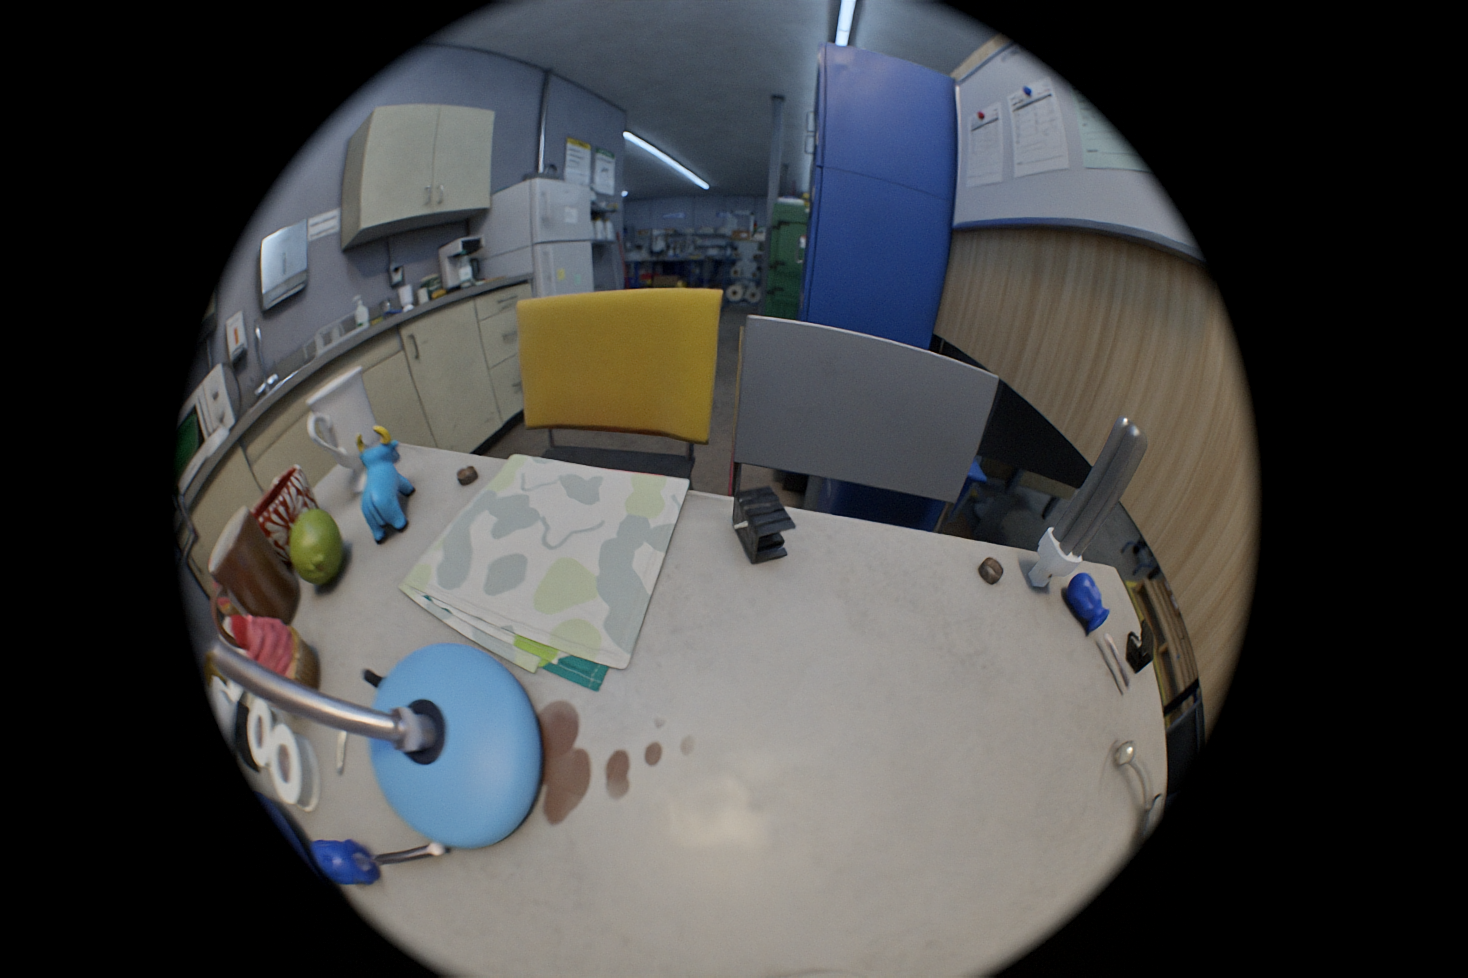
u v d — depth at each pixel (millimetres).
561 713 124
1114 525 1352
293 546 104
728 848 84
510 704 107
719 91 1602
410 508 217
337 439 182
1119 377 196
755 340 430
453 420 1263
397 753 68
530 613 158
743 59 982
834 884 67
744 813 97
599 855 76
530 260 1430
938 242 675
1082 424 293
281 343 393
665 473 749
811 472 515
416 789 60
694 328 615
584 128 1645
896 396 424
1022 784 78
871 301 876
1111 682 98
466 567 174
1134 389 169
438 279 1143
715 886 70
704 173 4988
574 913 51
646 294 587
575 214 1524
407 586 158
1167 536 118
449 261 1182
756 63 1032
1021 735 101
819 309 940
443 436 1220
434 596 155
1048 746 89
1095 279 188
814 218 749
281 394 339
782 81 1300
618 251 3199
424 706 90
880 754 113
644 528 214
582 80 1084
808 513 235
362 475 227
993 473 1283
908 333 905
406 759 68
